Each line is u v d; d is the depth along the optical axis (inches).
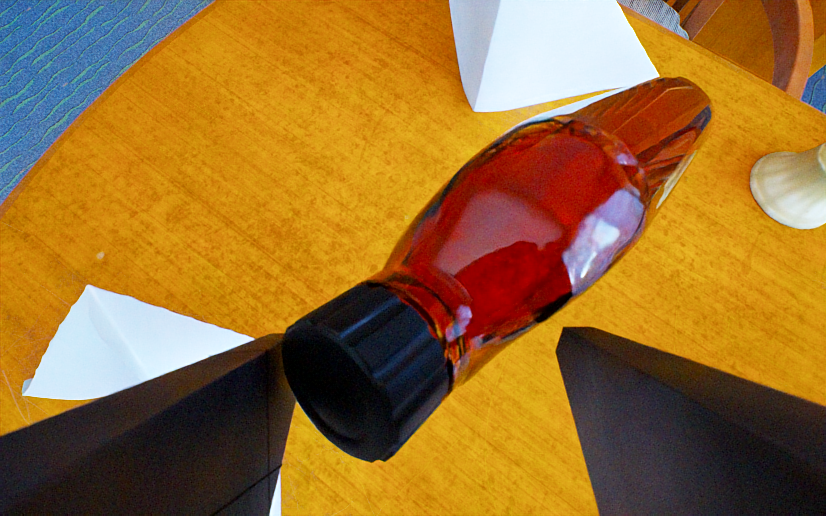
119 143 16.02
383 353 2.80
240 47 17.49
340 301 3.18
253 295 14.40
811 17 23.69
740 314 14.60
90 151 15.89
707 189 16.02
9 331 13.86
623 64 15.70
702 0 30.59
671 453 2.08
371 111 16.71
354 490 12.71
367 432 2.99
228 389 2.59
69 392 11.94
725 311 14.62
